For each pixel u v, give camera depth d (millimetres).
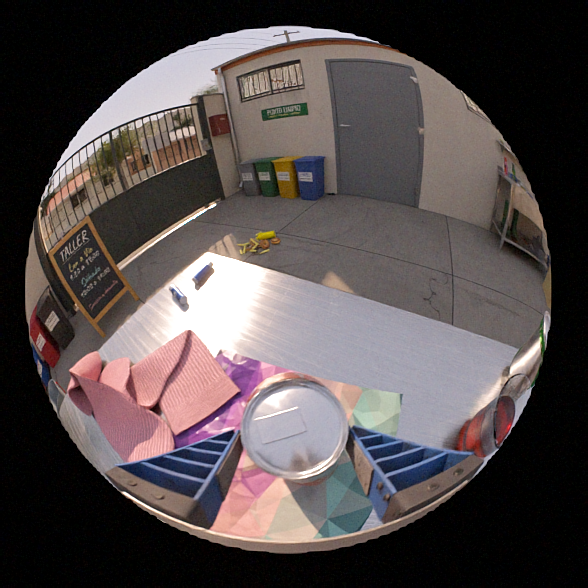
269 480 140
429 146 1855
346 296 294
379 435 87
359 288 1499
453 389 171
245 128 2953
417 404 171
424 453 63
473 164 1617
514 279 1292
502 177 1390
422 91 1355
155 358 230
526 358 114
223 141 3051
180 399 201
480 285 1333
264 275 350
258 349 248
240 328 274
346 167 2662
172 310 315
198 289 345
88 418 168
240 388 212
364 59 1366
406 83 1392
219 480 59
